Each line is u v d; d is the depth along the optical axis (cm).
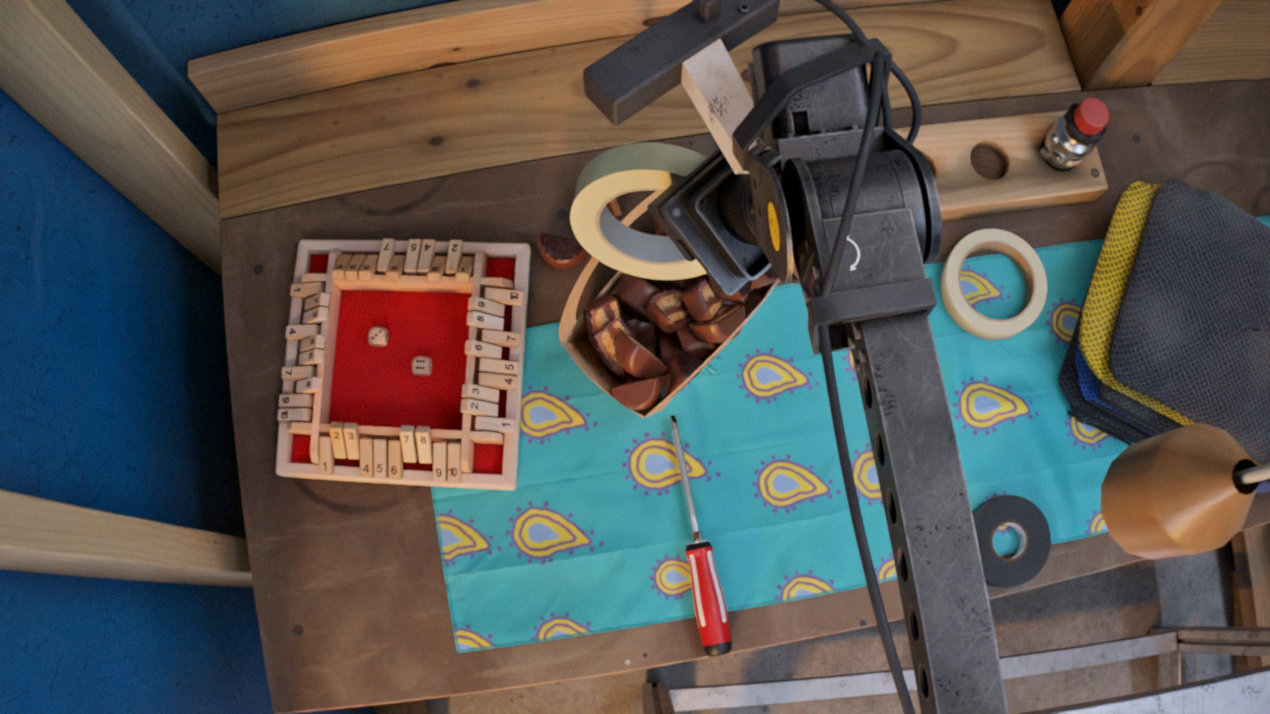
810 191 49.9
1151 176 106.9
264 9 94.7
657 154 71.6
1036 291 101.5
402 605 97.8
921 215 50.2
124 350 102.5
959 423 101.2
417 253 101.5
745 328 103.1
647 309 94.2
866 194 50.1
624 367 93.0
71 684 77.7
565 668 96.8
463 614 97.6
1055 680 181.0
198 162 107.9
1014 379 102.1
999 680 45.4
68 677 77.5
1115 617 183.3
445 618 97.7
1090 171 102.8
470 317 98.4
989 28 110.2
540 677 96.6
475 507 99.7
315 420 97.7
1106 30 100.3
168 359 114.7
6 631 69.3
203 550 93.6
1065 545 99.1
